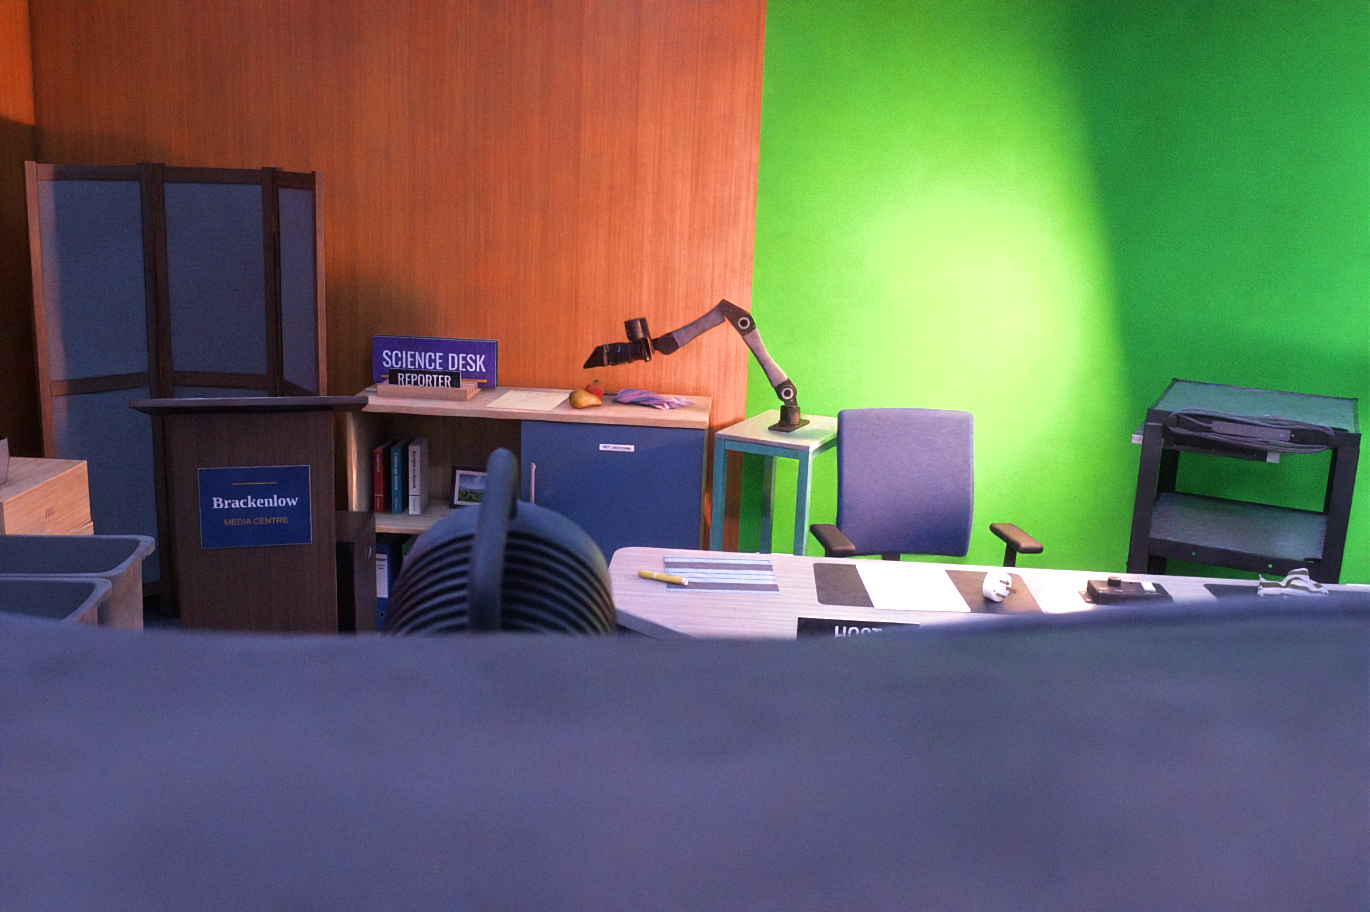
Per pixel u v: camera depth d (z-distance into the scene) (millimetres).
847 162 4239
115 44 4270
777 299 4353
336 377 4493
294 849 120
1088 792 136
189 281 4348
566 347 4427
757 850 122
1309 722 166
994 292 4310
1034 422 4403
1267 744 155
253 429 3103
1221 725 163
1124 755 148
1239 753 151
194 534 3118
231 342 4389
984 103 4174
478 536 553
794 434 3995
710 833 126
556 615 590
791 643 230
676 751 149
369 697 170
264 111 4296
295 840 122
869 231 4286
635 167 4277
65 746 144
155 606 4715
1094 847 124
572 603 602
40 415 4137
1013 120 4181
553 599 600
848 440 3907
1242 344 4307
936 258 4295
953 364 4373
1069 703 170
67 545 2678
